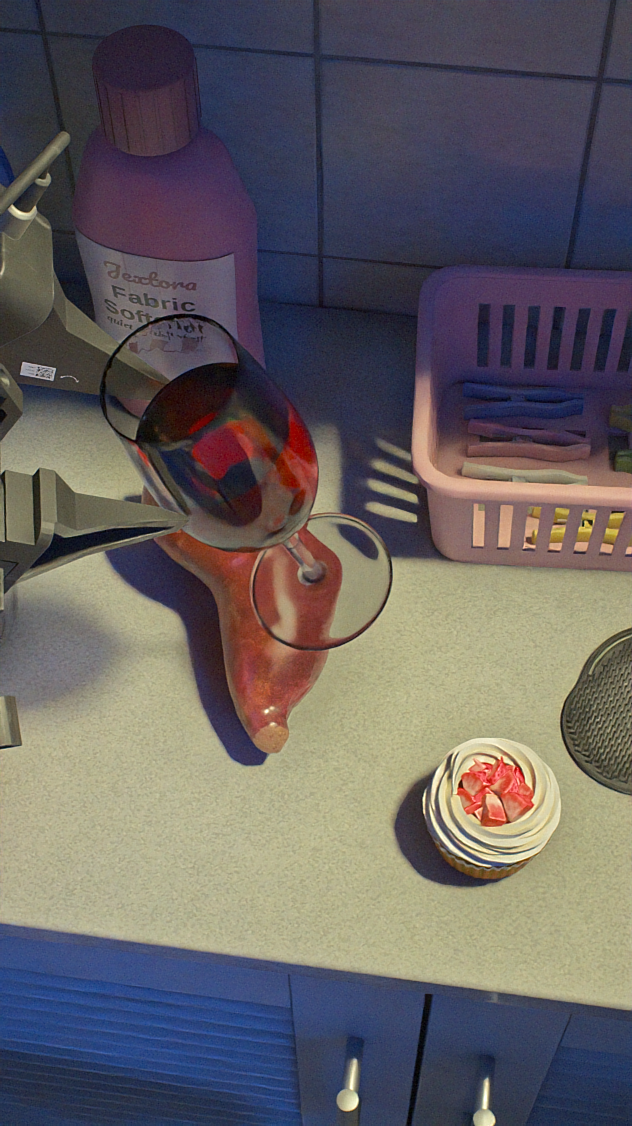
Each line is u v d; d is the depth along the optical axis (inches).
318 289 38.10
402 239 36.20
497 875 29.79
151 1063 38.78
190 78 28.57
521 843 28.69
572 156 33.39
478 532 34.34
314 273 37.59
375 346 37.60
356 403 36.63
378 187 34.95
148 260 31.31
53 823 30.81
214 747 31.69
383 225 35.91
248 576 31.03
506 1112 36.97
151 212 30.46
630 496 30.68
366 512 34.88
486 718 31.96
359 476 35.44
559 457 35.19
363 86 32.63
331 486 35.30
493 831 28.81
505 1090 35.36
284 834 30.61
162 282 31.78
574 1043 31.66
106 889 30.03
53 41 32.83
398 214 35.55
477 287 34.40
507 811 28.76
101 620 33.41
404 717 32.00
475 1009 30.71
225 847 30.48
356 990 30.80
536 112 32.54
